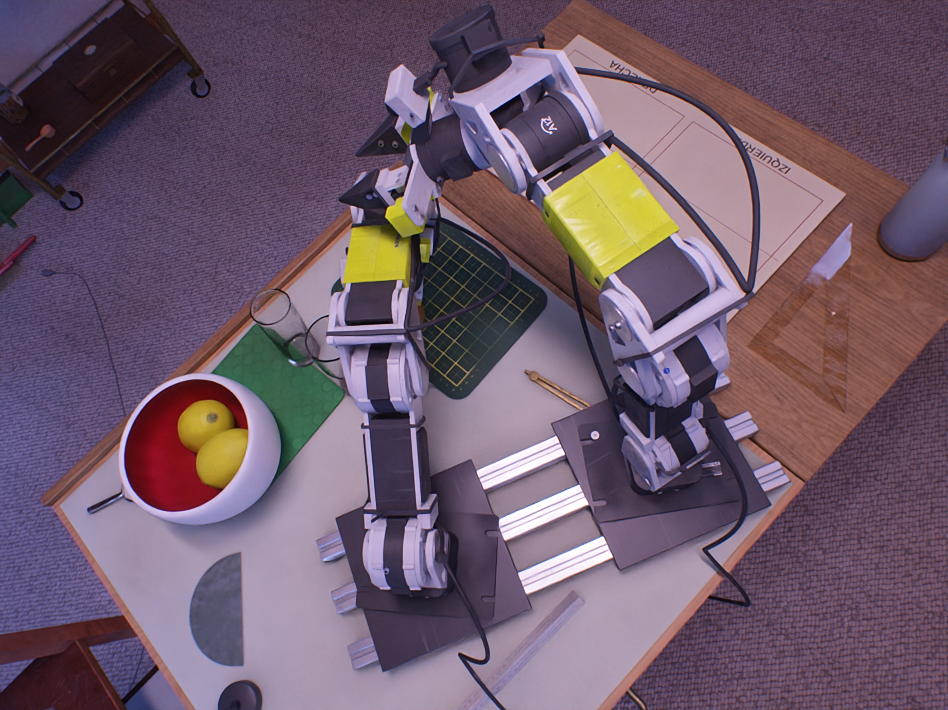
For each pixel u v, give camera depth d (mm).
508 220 986
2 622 1865
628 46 1056
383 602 784
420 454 652
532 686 769
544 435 867
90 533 933
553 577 774
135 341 2109
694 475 716
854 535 1562
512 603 767
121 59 2191
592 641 774
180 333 2090
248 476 774
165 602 880
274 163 2257
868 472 1603
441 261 979
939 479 1571
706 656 1531
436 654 799
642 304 432
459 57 486
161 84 2483
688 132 969
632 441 658
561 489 839
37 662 1050
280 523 889
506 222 986
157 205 2285
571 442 818
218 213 2226
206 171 2298
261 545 883
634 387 507
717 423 786
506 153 453
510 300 938
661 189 945
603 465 793
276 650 834
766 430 820
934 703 1426
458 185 1023
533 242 966
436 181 580
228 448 781
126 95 2212
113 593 899
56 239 2314
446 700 780
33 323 2206
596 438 805
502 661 784
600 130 467
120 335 2127
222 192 2254
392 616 785
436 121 557
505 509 843
